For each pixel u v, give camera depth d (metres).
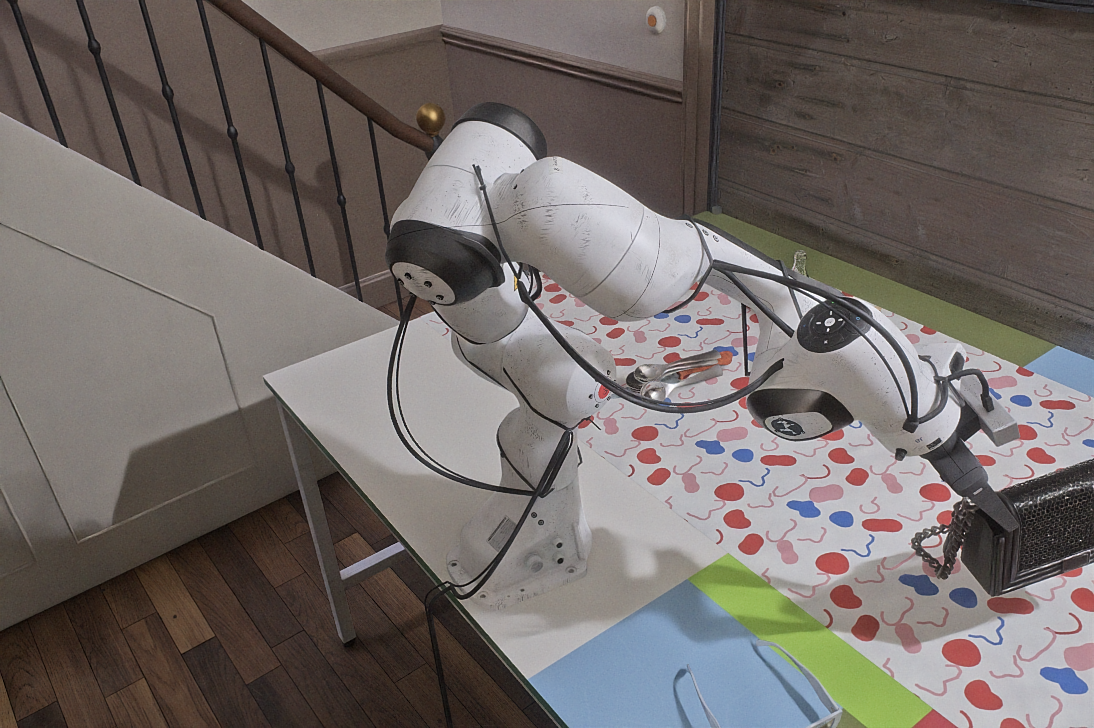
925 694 1.099
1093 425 1.527
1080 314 1.686
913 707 1.085
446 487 1.486
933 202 1.855
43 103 2.705
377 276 3.683
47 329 2.108
